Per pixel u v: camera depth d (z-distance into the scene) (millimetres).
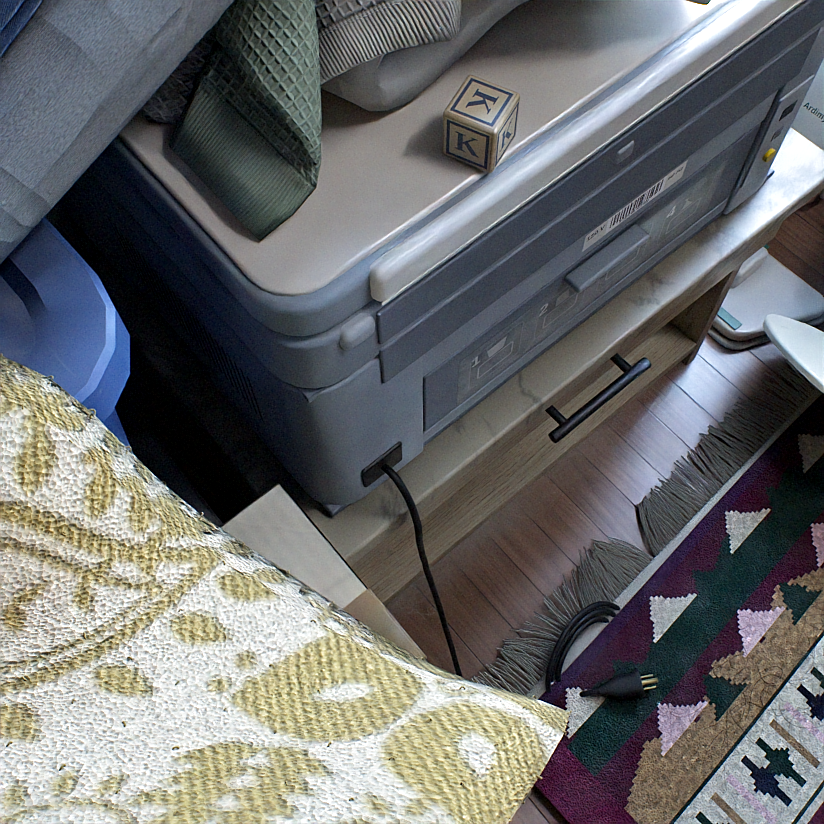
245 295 546
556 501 1245
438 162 576
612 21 626
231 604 400
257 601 405
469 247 598
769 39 686
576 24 626
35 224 442
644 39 619
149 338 873
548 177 596
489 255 622
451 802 310
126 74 421
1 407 351
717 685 1123
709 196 855
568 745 1091
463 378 761
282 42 507
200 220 559
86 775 320
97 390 439
